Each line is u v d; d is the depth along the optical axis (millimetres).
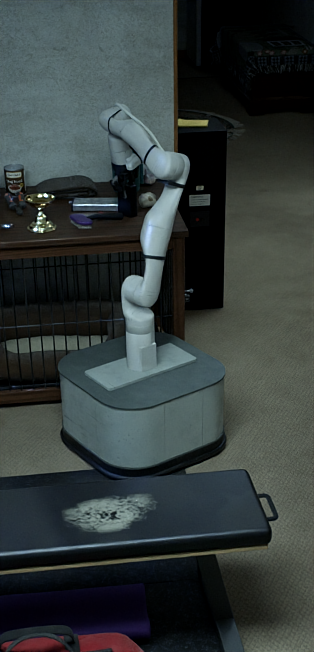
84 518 2487
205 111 7559
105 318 4030
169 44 3770
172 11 3712
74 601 2692
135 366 3397
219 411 3434
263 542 2450
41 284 4188
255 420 3698
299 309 4518
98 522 2472
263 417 3715
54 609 2681
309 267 4932
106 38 3730
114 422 3257
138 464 3323
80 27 3699
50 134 3881
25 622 2663
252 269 4923
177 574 2948
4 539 2420
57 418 3735
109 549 2400
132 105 3866
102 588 2736
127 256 4175
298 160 6453
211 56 8162
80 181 3839
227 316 4468
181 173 3168
